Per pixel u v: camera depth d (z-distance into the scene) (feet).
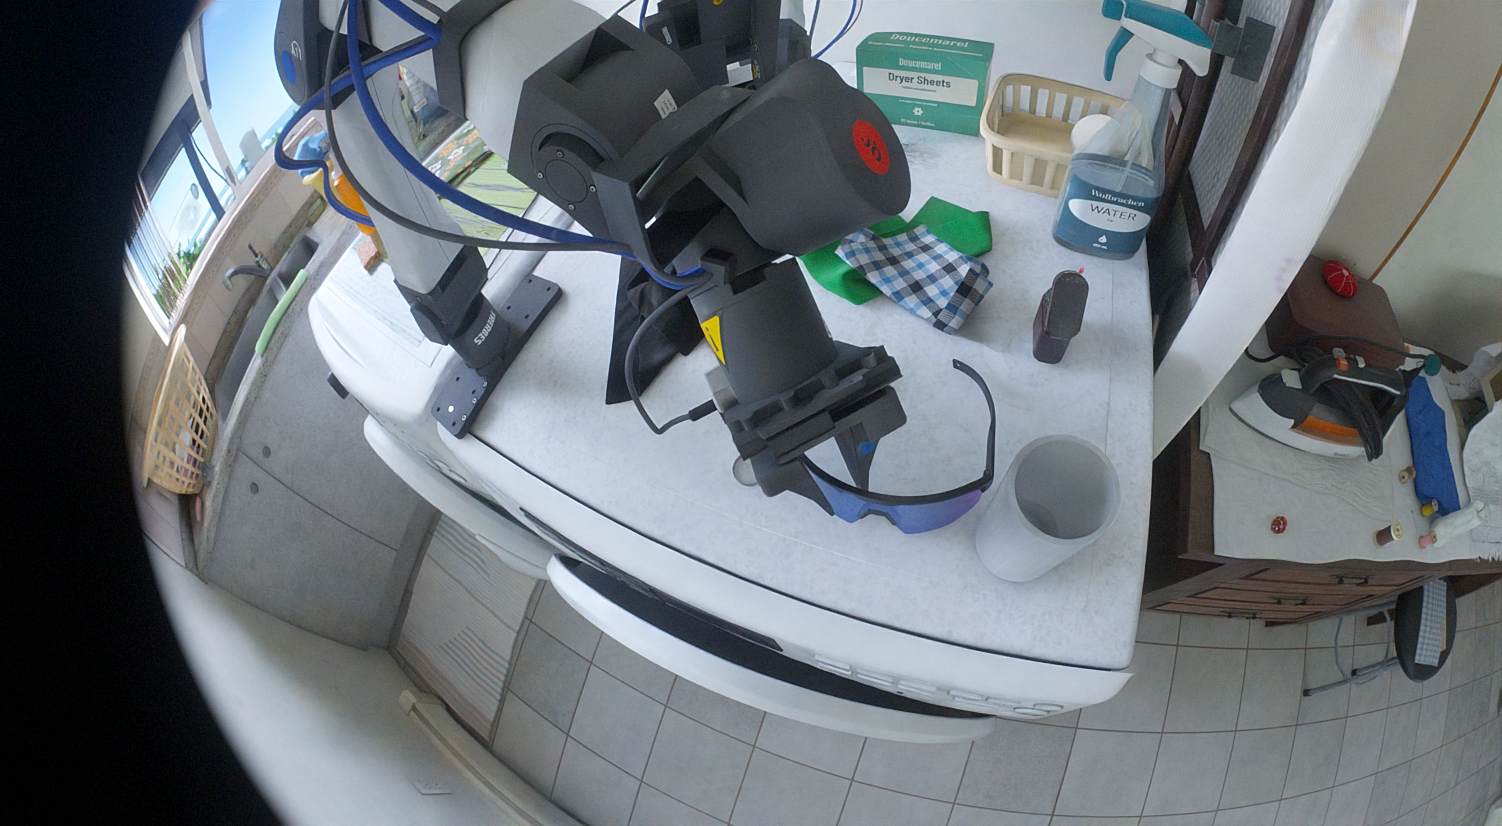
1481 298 2.106
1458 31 1.009
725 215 0.666
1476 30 0.917
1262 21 0.965
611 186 0.503
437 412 1.133
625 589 1.352
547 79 0.439
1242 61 1.083
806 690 1.126
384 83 0.497
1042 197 1.806
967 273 1.370
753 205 0.593
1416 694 2.522
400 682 2.237
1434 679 2.539
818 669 1.284
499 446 1.140
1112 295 1.530
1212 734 2.905
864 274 1.462
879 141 0.620
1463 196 1.717
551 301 1.425
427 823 0.842
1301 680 3.051
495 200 1.796
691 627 1.256
